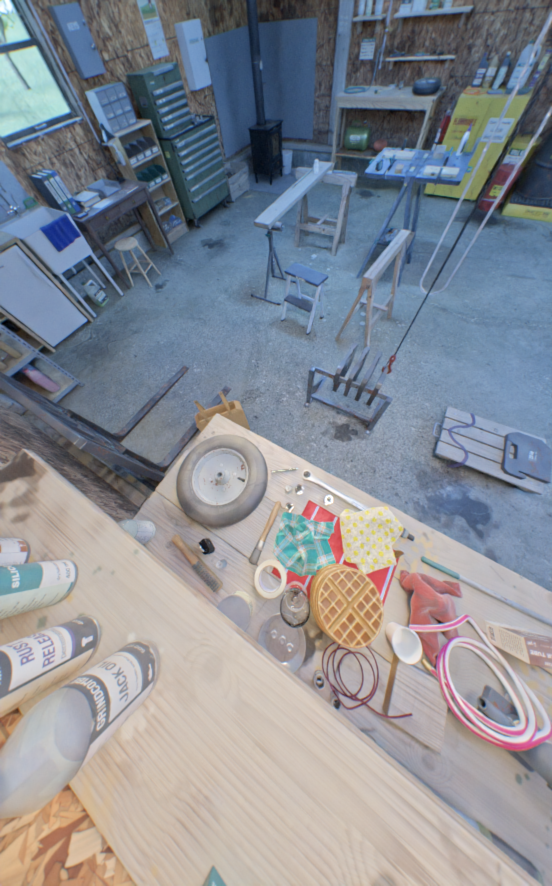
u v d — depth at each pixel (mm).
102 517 407
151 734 283
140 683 267
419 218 3368
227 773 264
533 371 2069
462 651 657
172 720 287
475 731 540
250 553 810
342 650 678
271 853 238
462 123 2952
